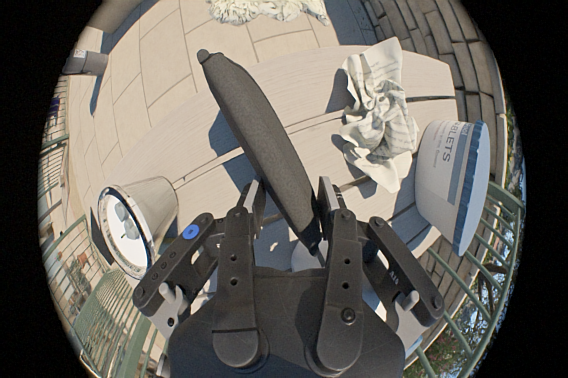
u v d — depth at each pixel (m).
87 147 0.619
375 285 0.067
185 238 0.066
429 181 0.176
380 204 0.221
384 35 0.666
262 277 0.055
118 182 0.158
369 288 0.077
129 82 0.611
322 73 0.157
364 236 0.073
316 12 0.646
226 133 0.168
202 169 0.632
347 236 0.067
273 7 0.615
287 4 0.599
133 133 0.750
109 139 0.697
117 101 0.624
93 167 0.706
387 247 0.059
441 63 0.144
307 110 0.170
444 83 0.160
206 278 0.075
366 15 0.661
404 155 0.187
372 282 0.070
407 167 0.186
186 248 0.062
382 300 0.061
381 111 0.137
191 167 0.173
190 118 0.156
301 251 0.197
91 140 0.622
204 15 0.585
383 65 0.145
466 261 0.447
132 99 0.667
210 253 0.081
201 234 0.070
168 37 0.583
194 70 0.719
